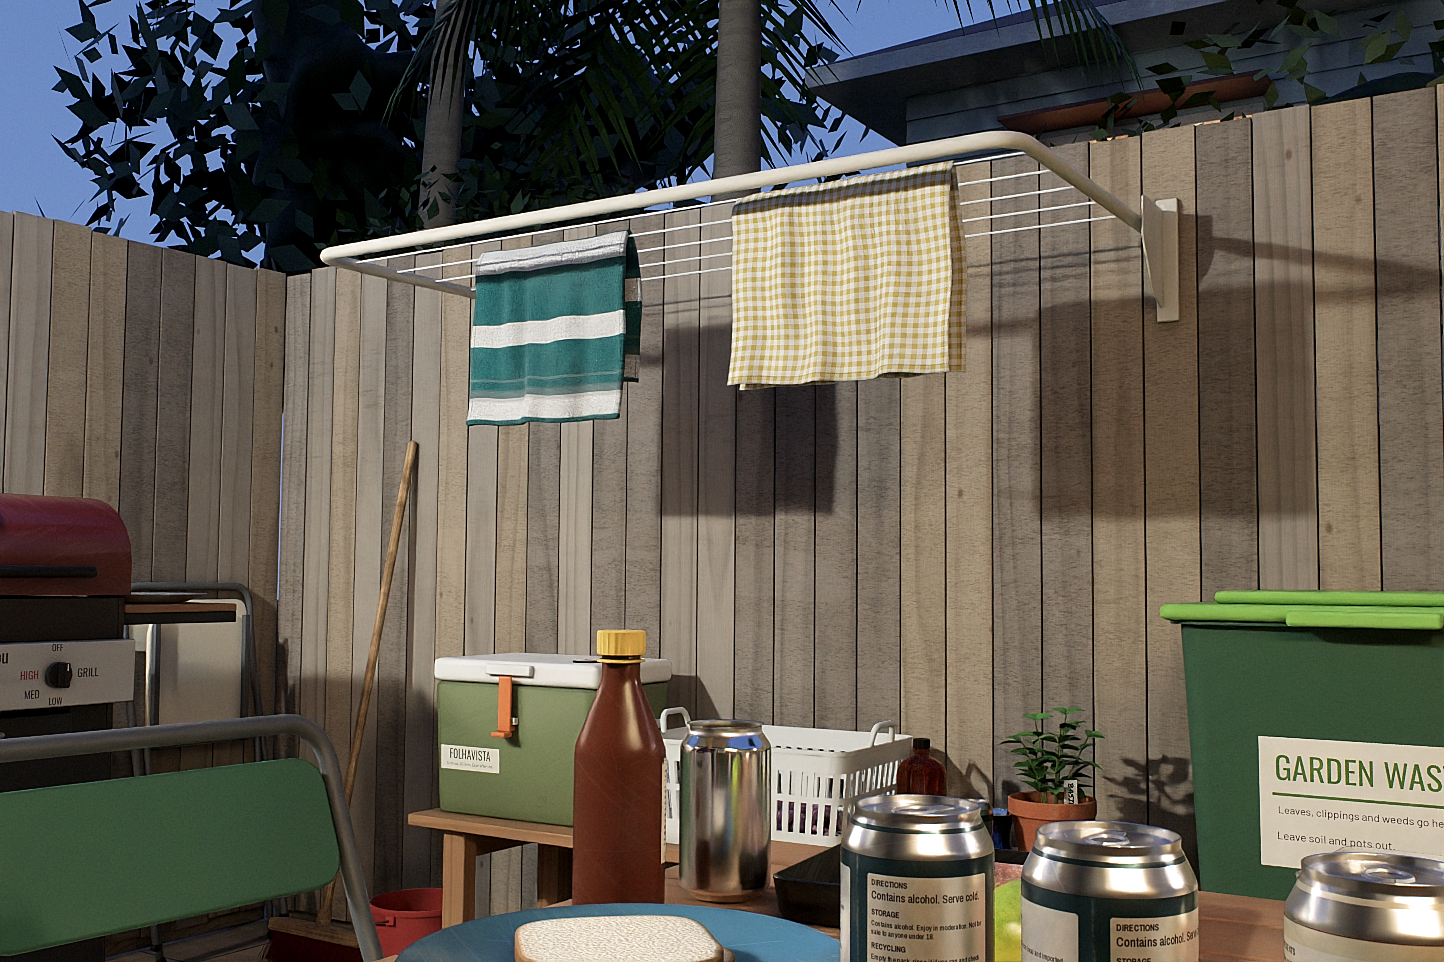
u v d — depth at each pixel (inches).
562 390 105.71
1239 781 73.06
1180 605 74.07
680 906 34.58
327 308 150.64
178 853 48.64
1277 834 72.03
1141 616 101.53
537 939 30.05
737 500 120.92
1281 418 97.06
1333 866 19.44
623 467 127.83
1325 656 70.88
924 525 111.23
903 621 111.76
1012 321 108.16
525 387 108.34
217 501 146.14
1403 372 93.04
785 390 118.94
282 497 152.79
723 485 121.79
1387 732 69.36
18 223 128.41
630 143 244.37
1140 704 101.22
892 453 113.16
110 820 47.18
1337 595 72.52
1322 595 72.90
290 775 53.49
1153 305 102.34
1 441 126.50
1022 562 106.65
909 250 86.40
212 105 382.31
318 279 151.68
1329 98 130.65
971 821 23.15
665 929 31.01
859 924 22.99
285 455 152.91
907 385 112.72
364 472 146.12
